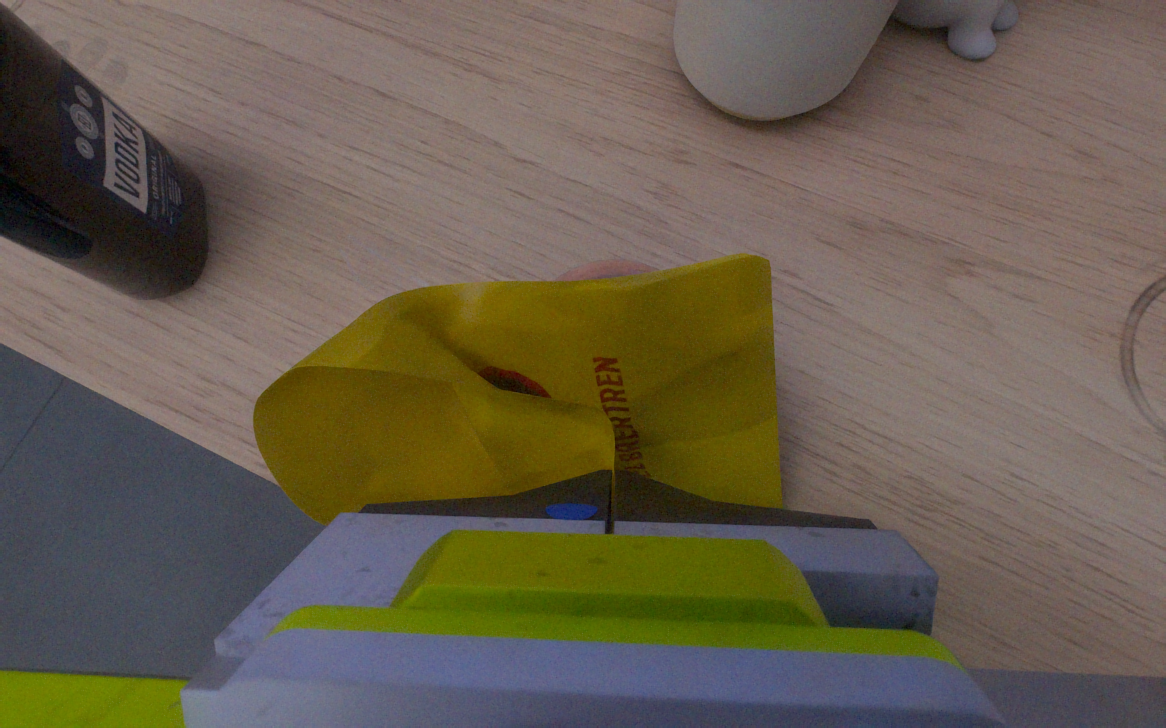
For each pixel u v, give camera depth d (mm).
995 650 206
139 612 1043
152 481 1102
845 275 243
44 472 1114
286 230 259
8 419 1144
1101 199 247
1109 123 256
